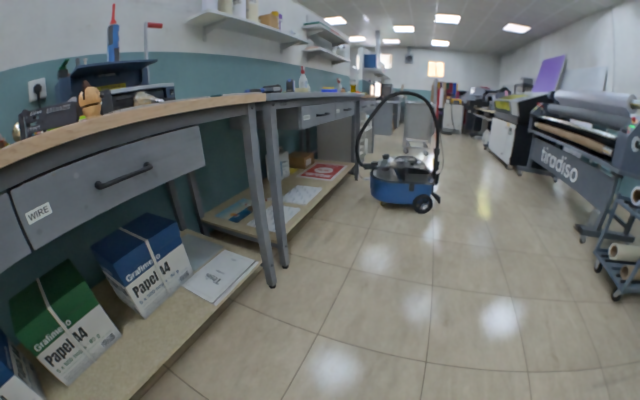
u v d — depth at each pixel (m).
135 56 0.863
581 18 2.060
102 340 0.513
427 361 0.738
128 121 0.385
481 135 5.290
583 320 0.681
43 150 0.227
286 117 1.208
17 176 0.195
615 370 0.366
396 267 1.267
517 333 0.758
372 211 1.885
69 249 0.693
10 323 0.340
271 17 1.455
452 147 4.183
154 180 0.491
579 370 0.476
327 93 1.373
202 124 1.402
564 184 2.423
